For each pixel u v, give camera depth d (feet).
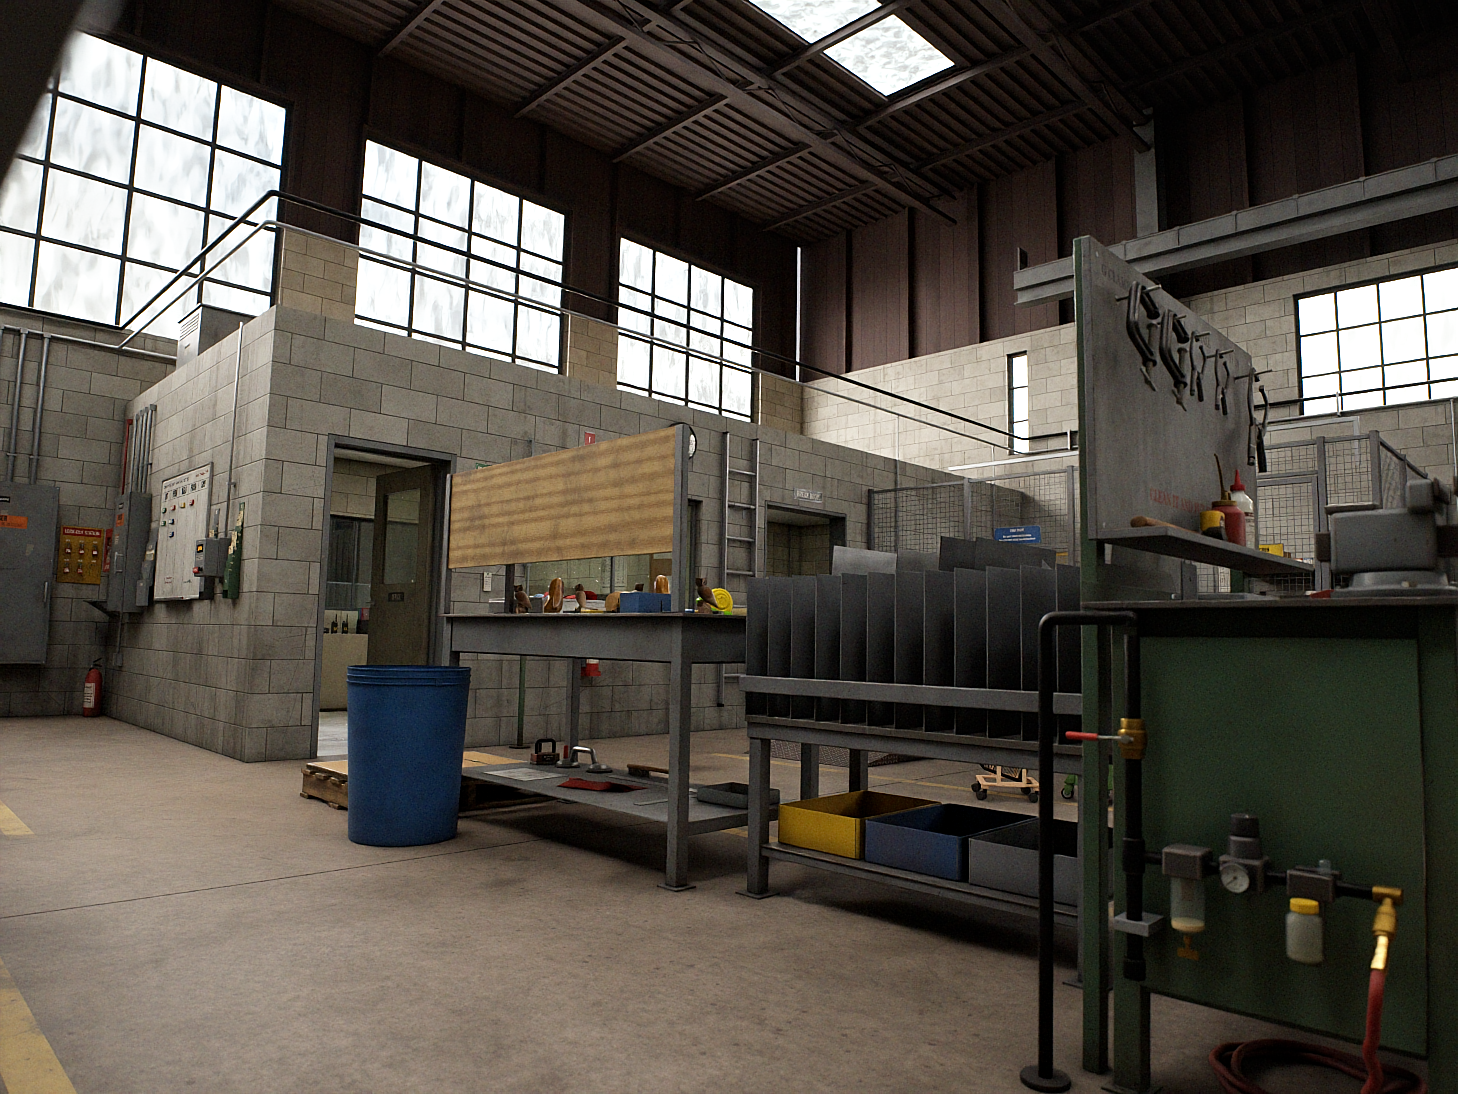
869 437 46.908
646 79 36.335
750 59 34.919
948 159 40.914
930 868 8.483
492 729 22.084
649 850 11.645
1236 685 5.185
